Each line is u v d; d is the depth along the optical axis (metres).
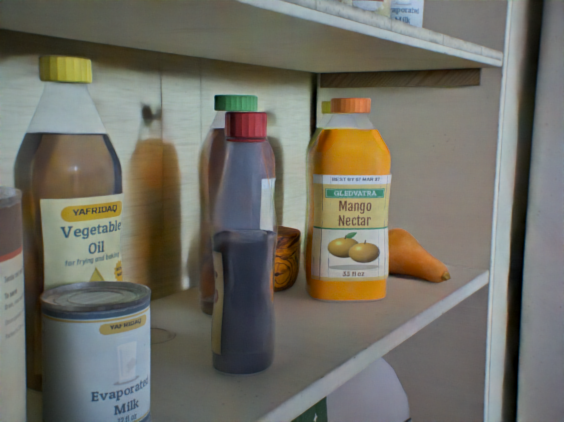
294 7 0.532
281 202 1.160
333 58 0.906
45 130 0.739
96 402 0.491
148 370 0.523
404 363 1.176
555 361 1.152
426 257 0.992
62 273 0.567
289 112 1.157
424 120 1.112
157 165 0.890
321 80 1.185
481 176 1.078
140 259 0.878
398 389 1.056
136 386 0.507
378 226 0.866
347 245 0.860
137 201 0.865
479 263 1.095
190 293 0.915
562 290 1.133
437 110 1.100
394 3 0.872
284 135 1.150
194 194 0.959
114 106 0.819
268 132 1.107
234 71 1.016
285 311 0.836
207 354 0.683
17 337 0.444
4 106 0.696
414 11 0.880
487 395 1.126
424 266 0.986
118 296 0.522
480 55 0.950
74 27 0.639
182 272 0.952
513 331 1.250
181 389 0.596
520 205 1.219
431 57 0.884
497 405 1.186
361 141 0.852
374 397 1.008
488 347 1.111
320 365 0.657
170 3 0.487
